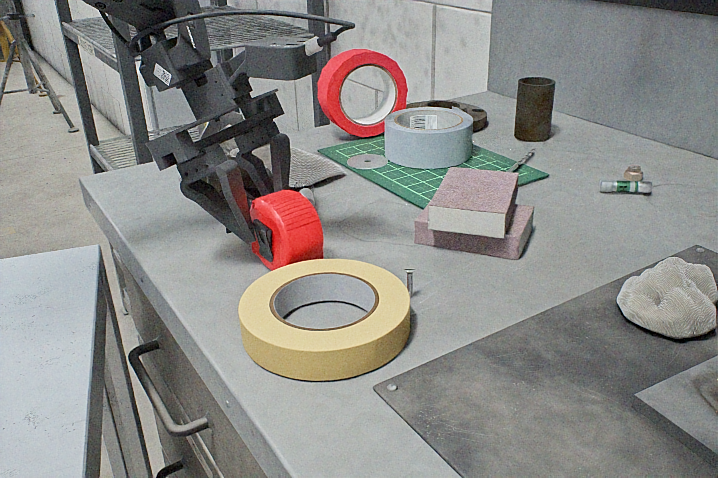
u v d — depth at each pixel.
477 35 1.177
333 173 0.795
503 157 0.839
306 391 0.458
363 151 0.872
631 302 0.509
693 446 0.394
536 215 0.697
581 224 0.676
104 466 1.610
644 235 0.651
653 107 0.880
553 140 0.905
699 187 0.751
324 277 0.546
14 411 0.488
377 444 0.413
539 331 0.507
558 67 0.996
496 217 0.591
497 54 1.096
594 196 0.737
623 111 0.920
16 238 2.723
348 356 0.459
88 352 0.549
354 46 1.528
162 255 0.640
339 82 0.879
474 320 0.529
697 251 0.612
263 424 0.431
